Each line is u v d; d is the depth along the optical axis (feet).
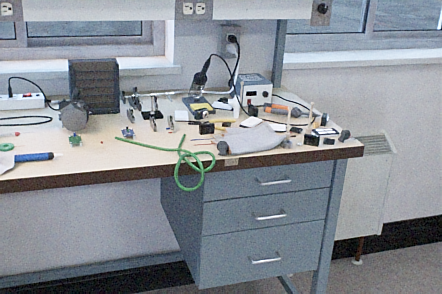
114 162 4.509
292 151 4.916
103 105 5.489
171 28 6.212
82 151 4.672
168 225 7.167
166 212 6.641
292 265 5.696
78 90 5.123
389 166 7.494
